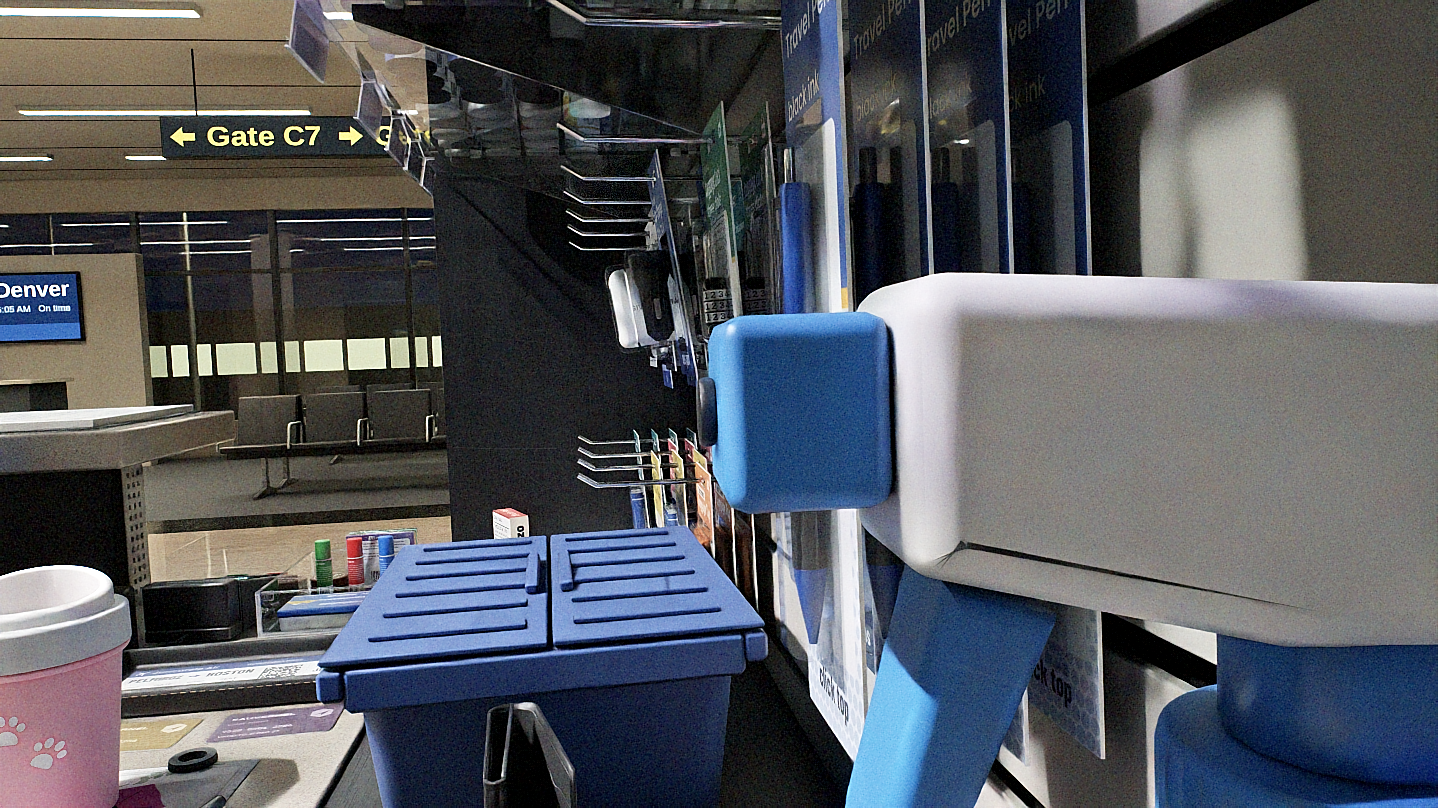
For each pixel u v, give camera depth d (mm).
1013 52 276
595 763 495
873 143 275
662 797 505
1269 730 84
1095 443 73
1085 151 242
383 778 479
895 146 256
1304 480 74
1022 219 267
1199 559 74
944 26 272
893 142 258
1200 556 74
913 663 81
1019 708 250
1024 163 274
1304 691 82
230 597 932
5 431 982
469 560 656
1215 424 74
